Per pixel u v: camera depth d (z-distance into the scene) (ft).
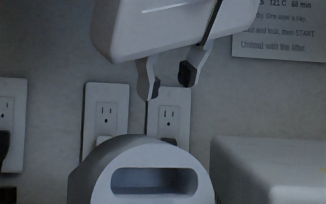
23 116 3.954
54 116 4.006
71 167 4.008
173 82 4.095
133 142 2.590
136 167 2.747
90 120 3.998
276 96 4.168
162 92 4.053
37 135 3.991
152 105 4.044
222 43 4.138
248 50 4.141
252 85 4.152
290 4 4.182
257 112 4.151
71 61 4.027
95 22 2.289
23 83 3.959
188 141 4.065
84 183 2.586
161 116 4.044
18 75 3.989
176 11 2.398
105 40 2.262
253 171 2.651
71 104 4.019
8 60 3.985
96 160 2.613
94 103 4.004
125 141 2.642
